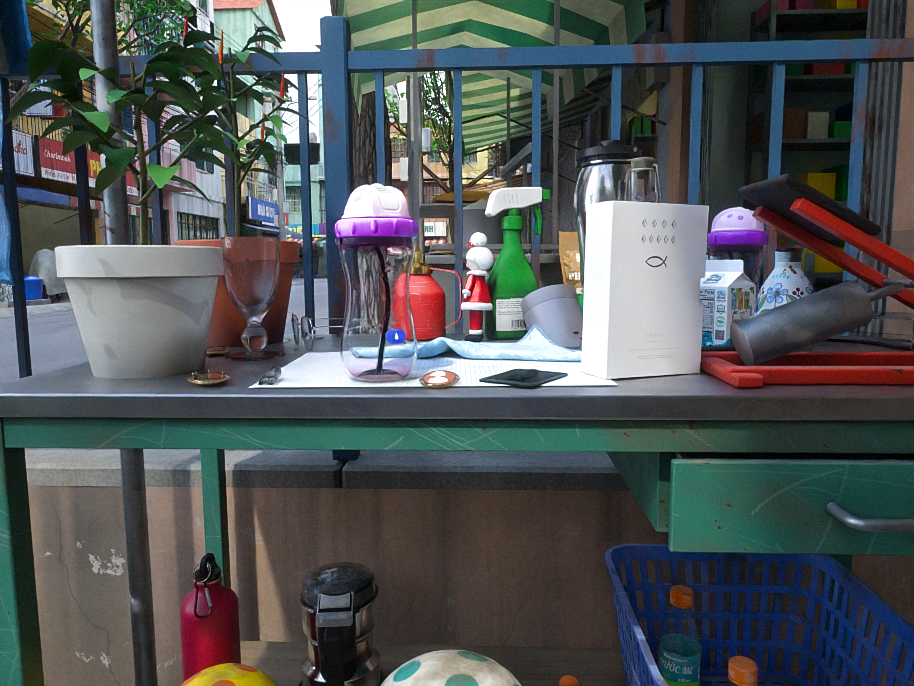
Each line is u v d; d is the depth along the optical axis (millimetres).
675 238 631
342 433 577
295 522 1161
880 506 548
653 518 611
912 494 546
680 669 907
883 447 556
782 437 559
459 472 1136
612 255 607
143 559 1063
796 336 622
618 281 613
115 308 629
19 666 614
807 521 552
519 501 1138
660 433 564
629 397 554
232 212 1155
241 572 1177
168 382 629
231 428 581
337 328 1155
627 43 2846
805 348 706
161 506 1170
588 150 784
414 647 1090
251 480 1155
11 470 602
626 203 606
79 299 637
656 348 637
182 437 584
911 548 551
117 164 626
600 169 781
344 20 1097
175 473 1160
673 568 1009
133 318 634
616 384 594
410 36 3412
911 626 783
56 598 1199
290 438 580
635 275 619
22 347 1201
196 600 838
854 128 1096
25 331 1204
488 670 790
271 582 1176
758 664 1001
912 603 1126
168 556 1180
